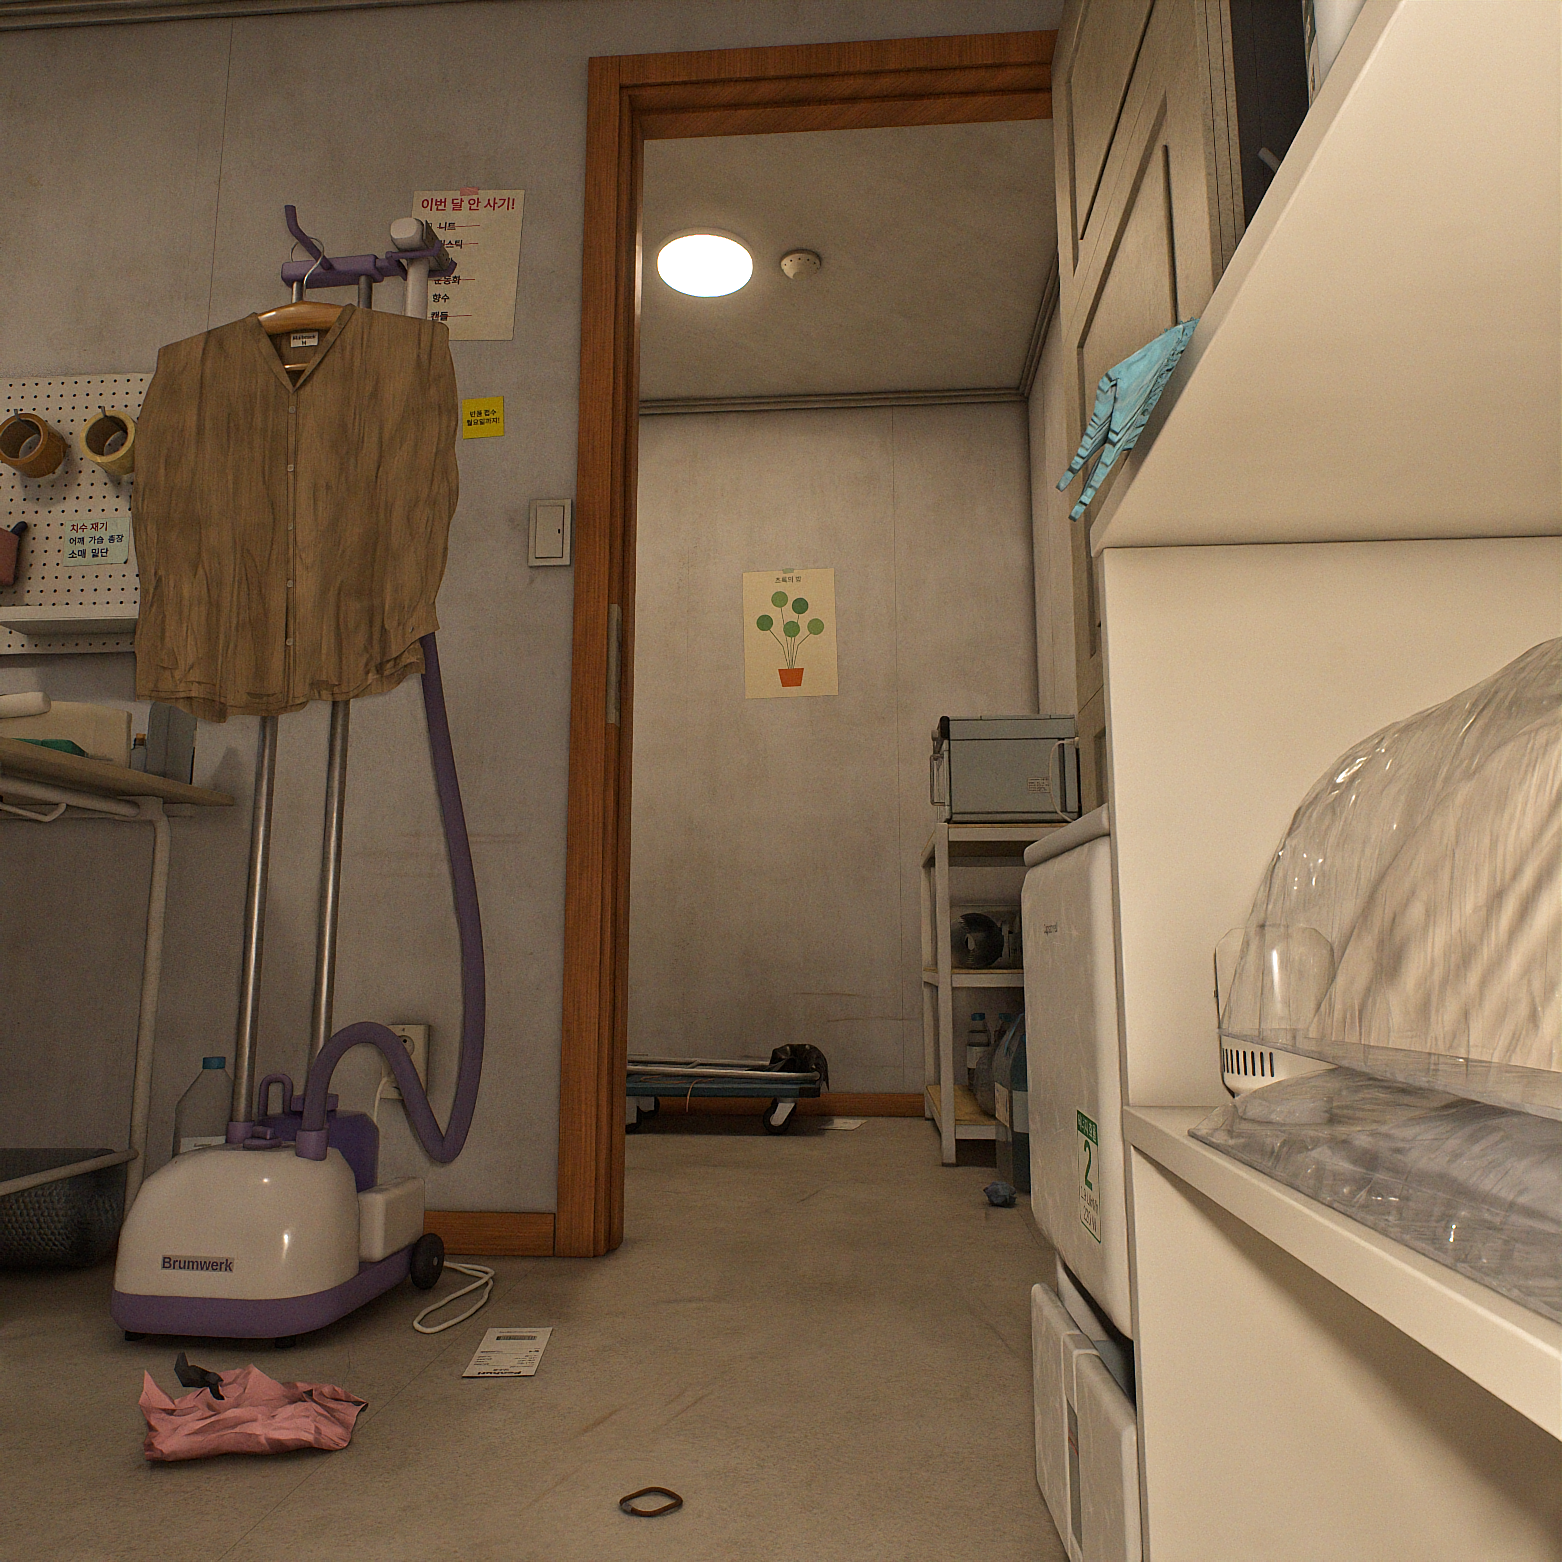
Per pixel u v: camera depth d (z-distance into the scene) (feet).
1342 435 1.773
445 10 7.324
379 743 6.606
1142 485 1.960
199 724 6.706
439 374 5.416
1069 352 6.402
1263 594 2.215
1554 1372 0.778
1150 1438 2.003
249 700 5.274
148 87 7.401
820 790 12.074
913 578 12.352
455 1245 6.114
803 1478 3.474
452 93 7.227
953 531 12.399
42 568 6.862
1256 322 1.458
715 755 12.215
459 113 7.201
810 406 12.695
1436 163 1.167
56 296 7.215
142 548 5.483
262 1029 6.401
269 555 5.435
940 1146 9.642
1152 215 4.610
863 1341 4.720
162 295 7.160
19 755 4.920
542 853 6.436
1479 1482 1.954
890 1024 11.653
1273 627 2.204
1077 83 6.128
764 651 12.347
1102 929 2.346
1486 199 1.222
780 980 11.802
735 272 10.155
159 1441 3.568
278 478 5.480
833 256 10.164
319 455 5.442
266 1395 3.841
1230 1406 2.001
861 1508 3.284
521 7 7.286
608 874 6.390
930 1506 3.296
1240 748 2.173
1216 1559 1.966
